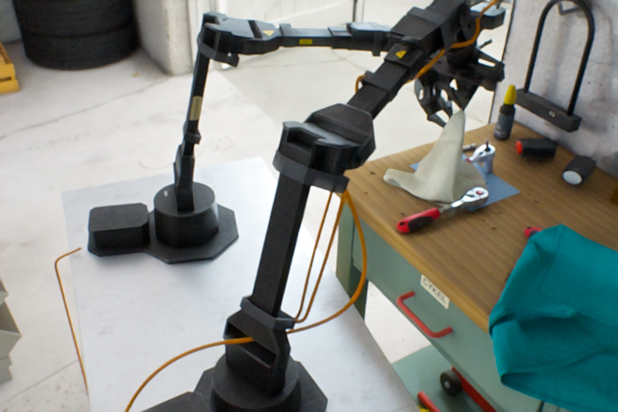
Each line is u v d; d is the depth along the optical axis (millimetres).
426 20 935
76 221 1358
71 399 1833
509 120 1357
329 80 3636
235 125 3180
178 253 1266
